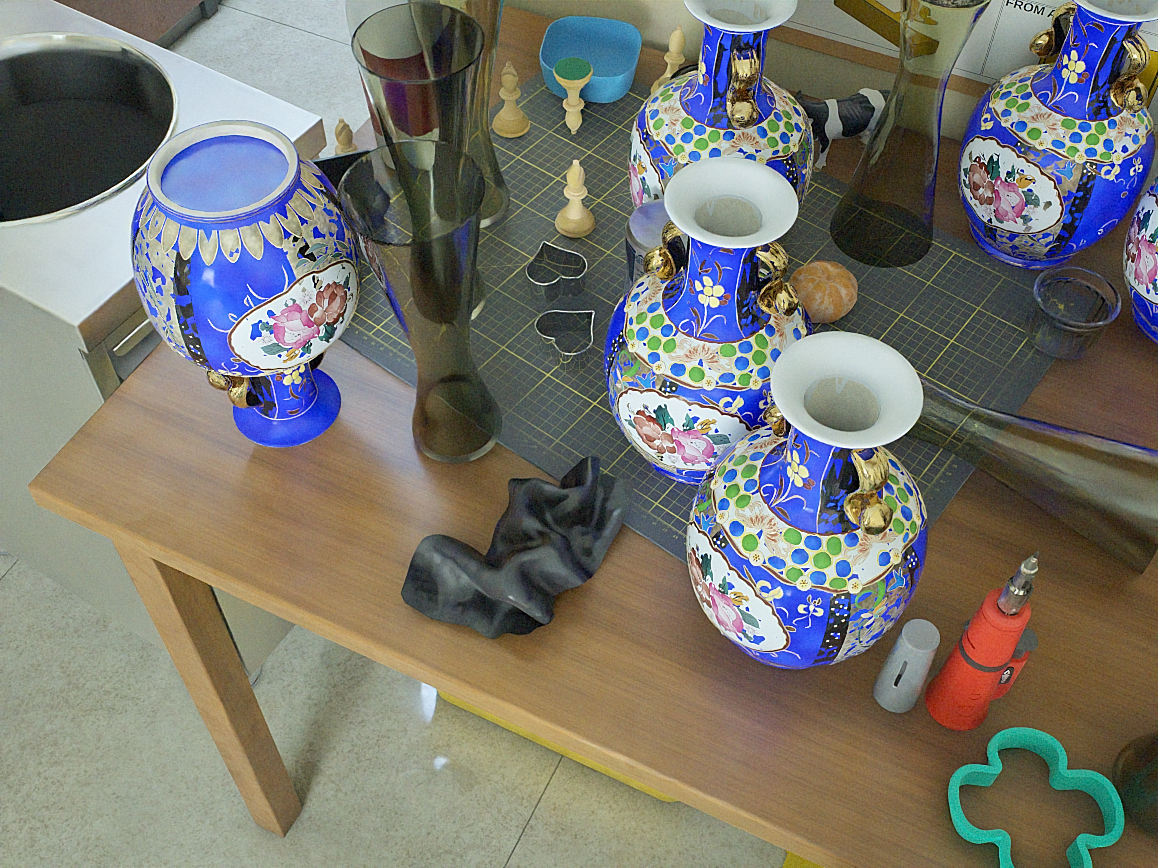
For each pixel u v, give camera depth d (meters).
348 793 1.634
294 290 0.868
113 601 1.592
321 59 2.577
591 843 1.598
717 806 0.860
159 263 0.854
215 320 0.865
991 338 1.113
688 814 1.623
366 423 1.050
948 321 1.125
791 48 1.317
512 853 1.590
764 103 1.048
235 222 0.838
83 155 1.514
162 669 1.738
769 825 0.848
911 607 0.950
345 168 1.125
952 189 1.237
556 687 0.906
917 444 1.041
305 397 1.029
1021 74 1.102
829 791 0.861
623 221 1.199
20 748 1.666
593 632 0.933
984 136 1.090
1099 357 1.105
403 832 1.604
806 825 0.847
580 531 0.979
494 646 0.925
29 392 1.222
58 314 1.052
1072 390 1.082
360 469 1.021
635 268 1.037
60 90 1.326
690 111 1.048
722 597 0.832
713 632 0.935
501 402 1.062
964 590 0.959
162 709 1.702
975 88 1.244
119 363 1.153
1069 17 1.062
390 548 0.976
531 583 0.912
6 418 1.316
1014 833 0.845
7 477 1.465
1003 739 0.864
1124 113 1.061
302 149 1.207
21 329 1.119
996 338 1.114
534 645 0.926
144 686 1.722
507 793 1.637
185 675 1.280
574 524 0.979
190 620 1.180
